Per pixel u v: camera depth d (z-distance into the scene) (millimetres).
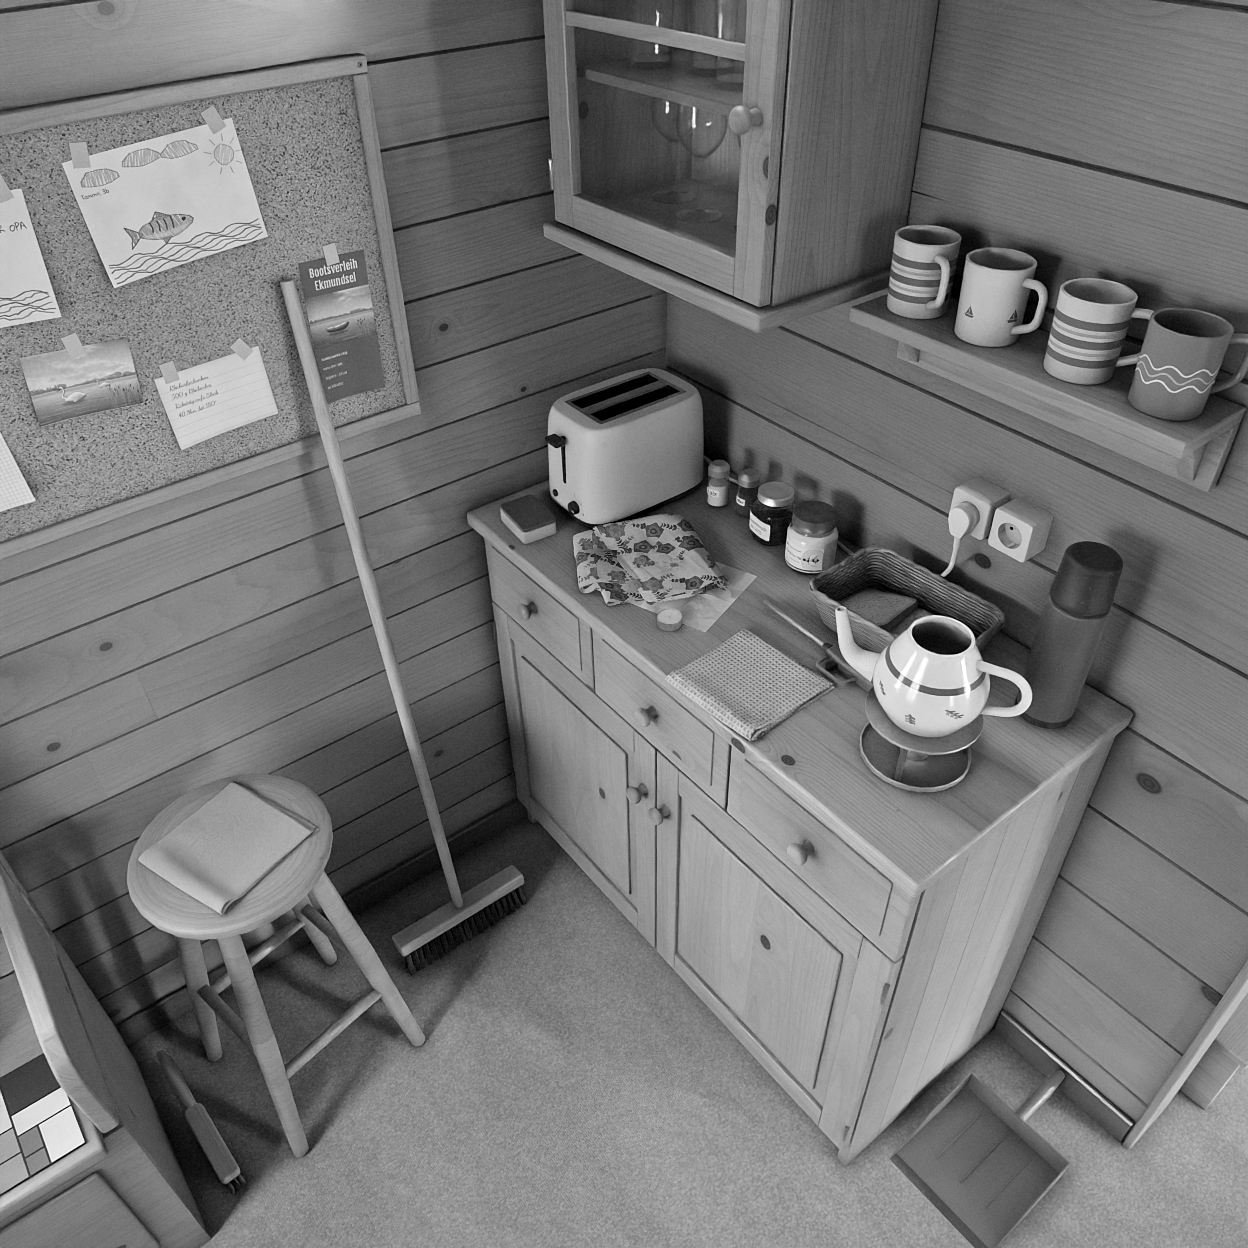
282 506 1572
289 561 1630
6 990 1529
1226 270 1064
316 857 1515
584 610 1580
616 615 1566
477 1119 1816
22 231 1161
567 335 1750
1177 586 1261
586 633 1655
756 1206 1693
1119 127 1092
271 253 1355
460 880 2226
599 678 1684
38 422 1277
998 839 1319
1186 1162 1729
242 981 1527
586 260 1696
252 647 1668
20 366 1232
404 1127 1806
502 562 1806
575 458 1677
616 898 2040
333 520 1643
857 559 1558
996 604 1513
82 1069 1290
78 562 1414
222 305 1349
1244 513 1155
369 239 1431
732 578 1634
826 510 1608
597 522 1731
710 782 1515
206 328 1351
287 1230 1672
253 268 1350
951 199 1296
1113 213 1136
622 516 1742
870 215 1310
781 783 1317
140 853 1523
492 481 1810
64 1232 1411
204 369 1377
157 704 1608
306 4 1238
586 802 1964
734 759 1434
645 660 1486
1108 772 1469
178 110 1199
